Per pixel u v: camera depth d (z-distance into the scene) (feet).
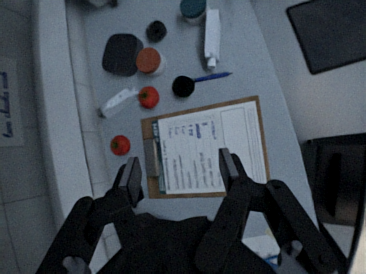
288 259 0.282
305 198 1.350
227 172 0.438
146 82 1.848
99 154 1.934
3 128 1.177
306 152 3.872
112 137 1.986
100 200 0.425
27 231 1.155
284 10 4.023
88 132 1.876
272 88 1.446
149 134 1.809
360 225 1.524
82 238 0.352
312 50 3.812
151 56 1.648
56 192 1.328
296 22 3.919
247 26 1.514
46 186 1.365
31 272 1.089
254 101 1.475
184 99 1.704
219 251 0.261
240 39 1.534
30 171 1.285
